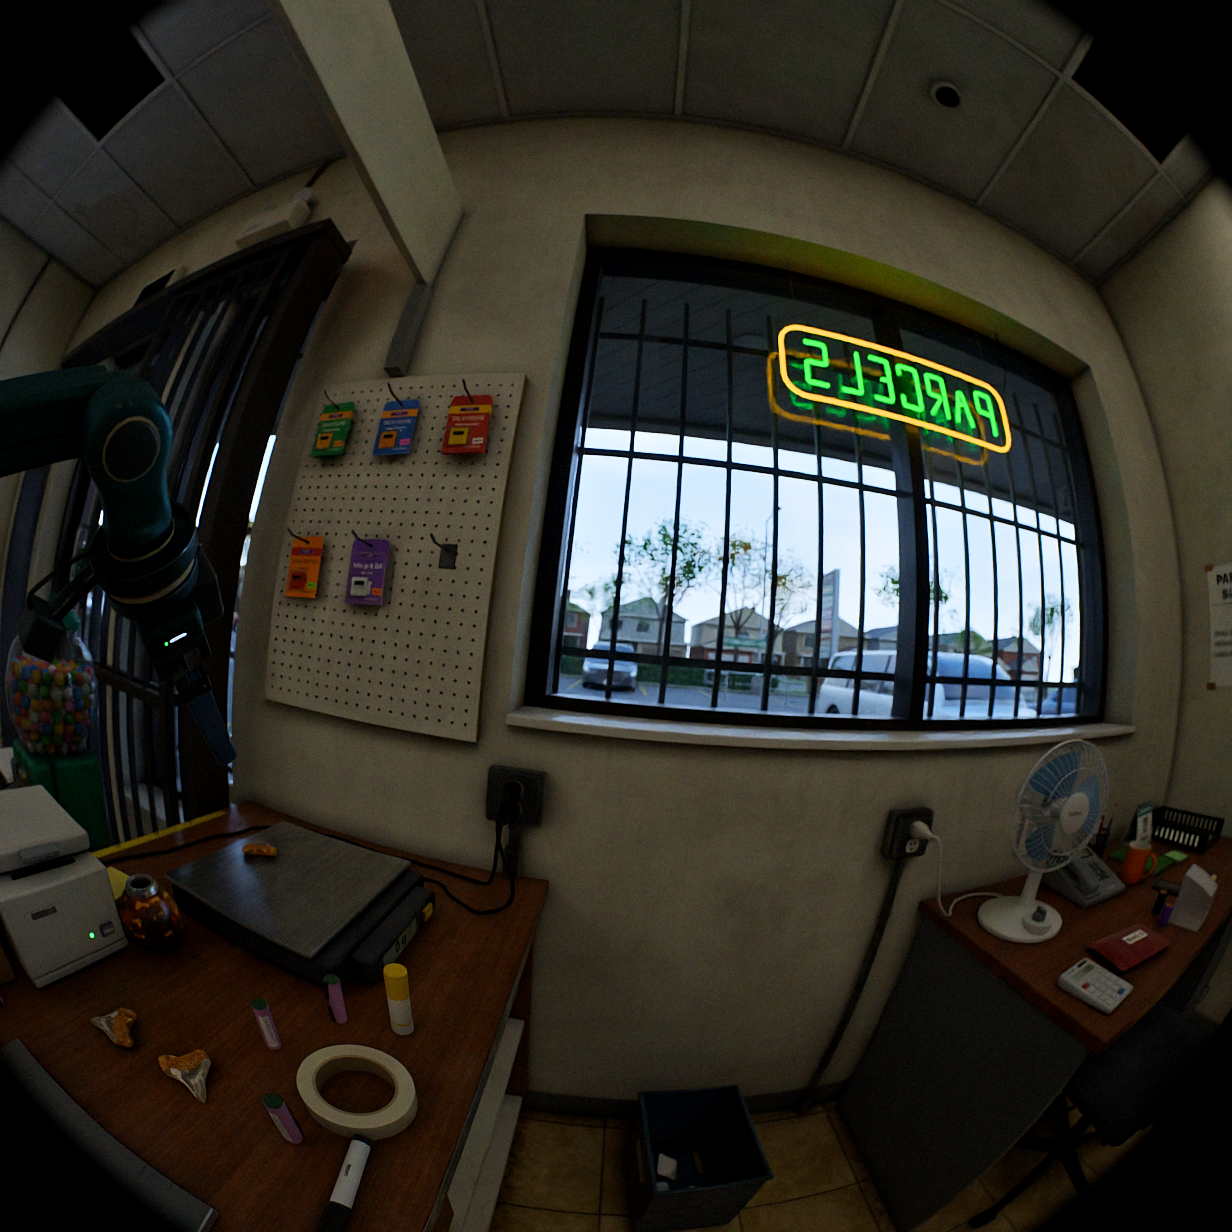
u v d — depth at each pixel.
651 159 0.955
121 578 0.141
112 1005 0.143
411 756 0.820
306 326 0.846
